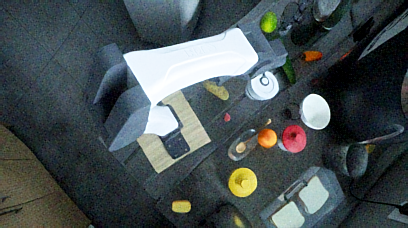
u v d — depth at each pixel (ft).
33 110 3.965
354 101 1.365
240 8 3.694
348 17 1.725
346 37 1.779
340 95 1.513
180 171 2.121
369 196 1.922
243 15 3.746
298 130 1.720
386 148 2.048
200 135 1.967
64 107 4.054
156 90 0.571
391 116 1.186
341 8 1.529
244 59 0.689
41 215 3.171
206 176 1.985
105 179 4.736
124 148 1.998
